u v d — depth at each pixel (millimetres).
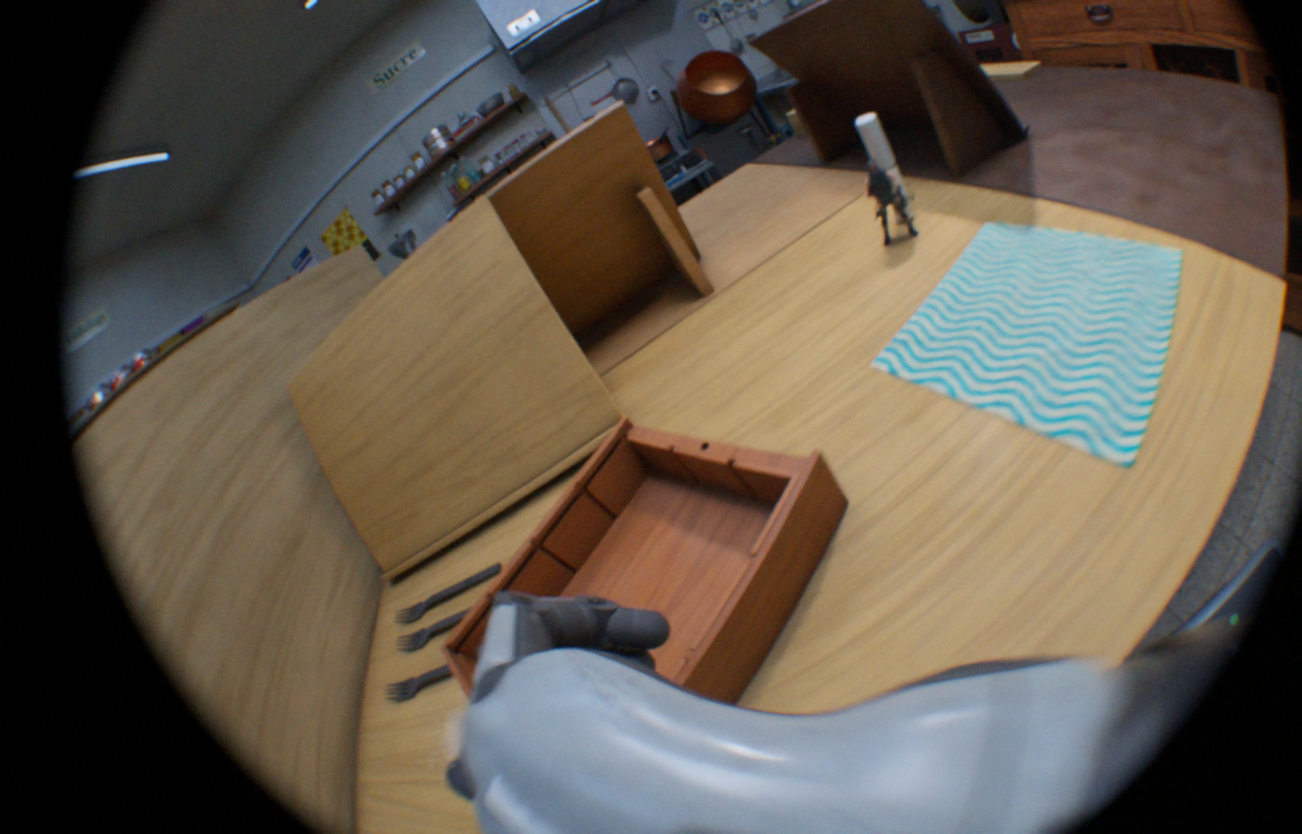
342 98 2082
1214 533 385
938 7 2374
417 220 2537
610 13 2283
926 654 169
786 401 397
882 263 484
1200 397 147
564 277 677
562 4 1856
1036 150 475
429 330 490
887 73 613
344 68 2009
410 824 134
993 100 489
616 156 583
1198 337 170
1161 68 717
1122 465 169
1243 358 127
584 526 352
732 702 195
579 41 2448
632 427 397
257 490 356
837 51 638
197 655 119
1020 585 166
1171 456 145
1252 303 134
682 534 326
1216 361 147
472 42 2254
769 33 699
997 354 296
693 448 332
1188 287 197
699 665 179
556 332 491
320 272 750
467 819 148
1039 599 152
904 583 211
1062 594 145
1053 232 348
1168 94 353
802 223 689
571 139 533
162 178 1040
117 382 675
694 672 176
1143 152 326
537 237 605
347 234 2403
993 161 518
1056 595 147
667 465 378
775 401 405
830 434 339
